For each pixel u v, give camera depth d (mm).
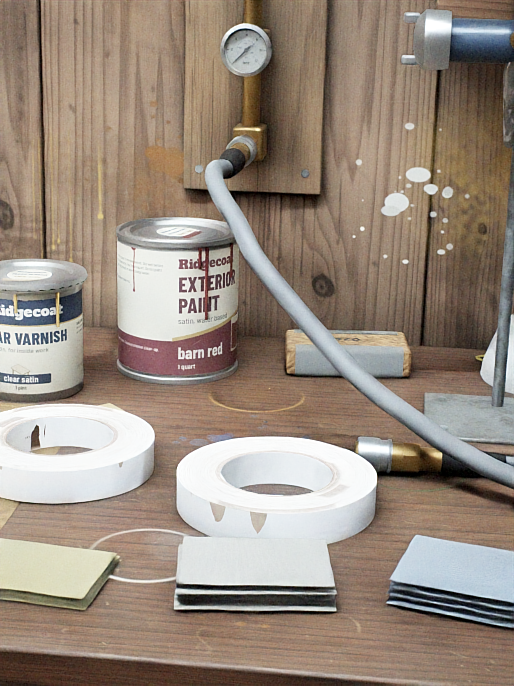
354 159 1224
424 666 694
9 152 1262
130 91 1231
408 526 861
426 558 773
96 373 1150
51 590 747
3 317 1053
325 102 1212
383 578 789
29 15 1222
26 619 731
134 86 1229
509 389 1125
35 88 1241
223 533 832
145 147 1245
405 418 916
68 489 878
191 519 851
